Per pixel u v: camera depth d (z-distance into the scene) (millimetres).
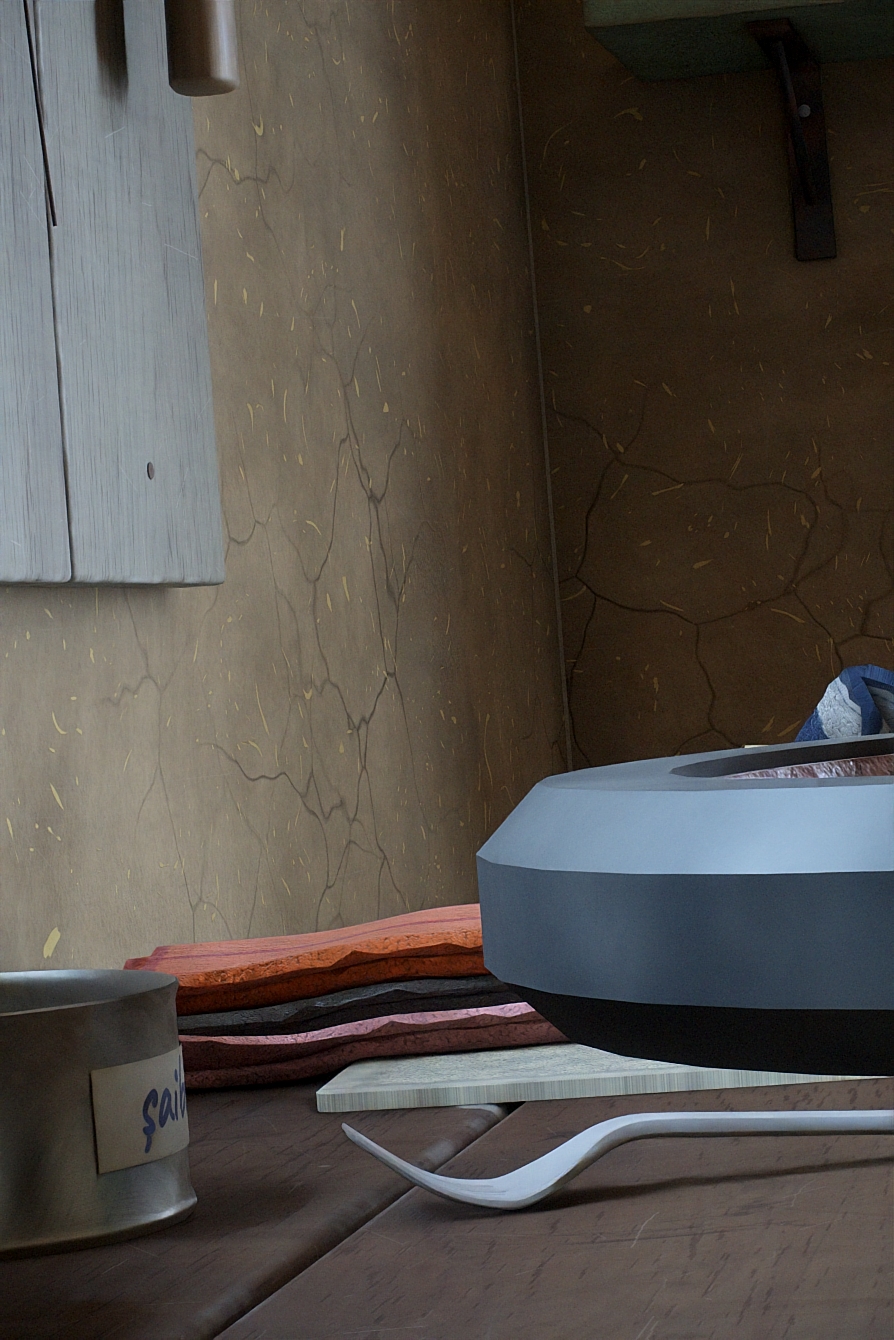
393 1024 763
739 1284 490
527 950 326
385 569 1603
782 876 290
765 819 296
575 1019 323
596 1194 582
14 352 1039
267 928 1355
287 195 1472
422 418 1706
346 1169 633
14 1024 558
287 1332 480
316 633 1467
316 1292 509
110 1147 567
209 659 1304
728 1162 606
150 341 1181
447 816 1697
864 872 284
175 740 1253
